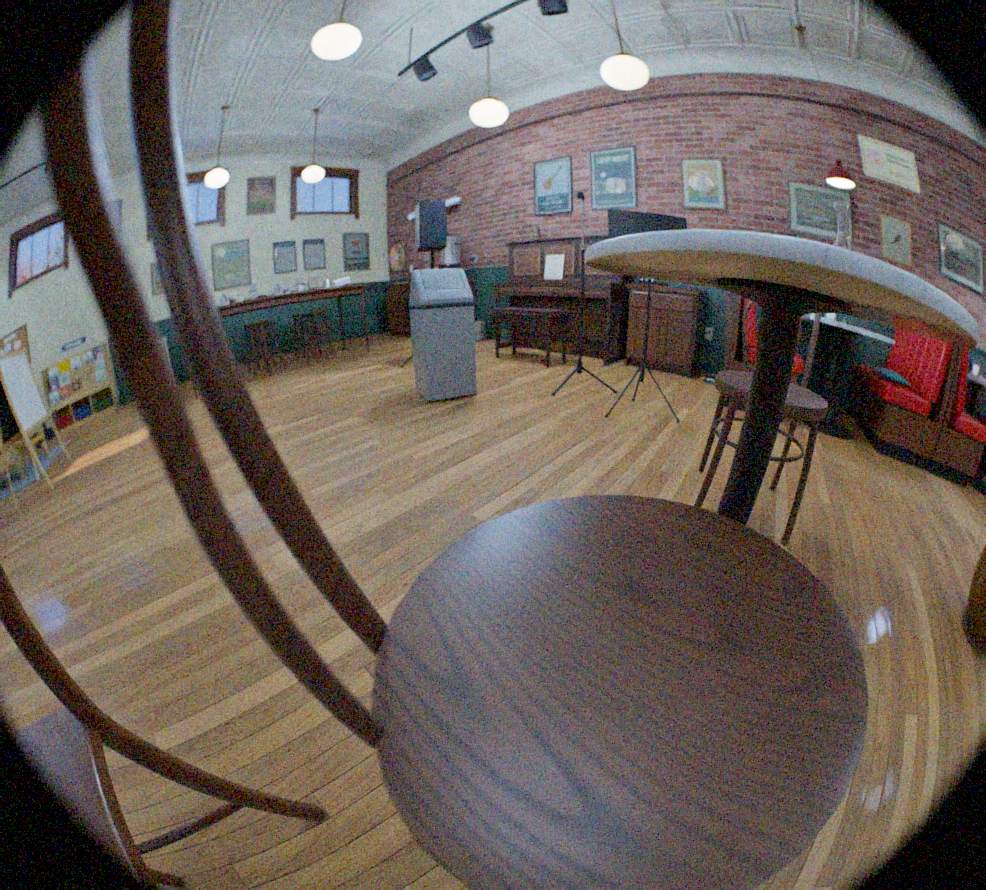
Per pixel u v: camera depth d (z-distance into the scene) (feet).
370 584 2.653
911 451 3.710
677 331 8.877
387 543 3.155
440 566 0.933
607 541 1.030
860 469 3.908
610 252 1.187
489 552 0.990
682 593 0.809
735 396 2.741
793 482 3.815
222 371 0.417
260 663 1.767
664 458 4.664
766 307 1.417
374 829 0.900
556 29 5.415
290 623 0.381
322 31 2.846
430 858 0.784
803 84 3.509
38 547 1.644
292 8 2.635
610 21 4.602
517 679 0.625
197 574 2.420
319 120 9.817
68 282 5.468
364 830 0.880
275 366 12.769
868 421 5.005
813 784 0.219
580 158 9.973
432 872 0.703
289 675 1.741
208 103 5.121
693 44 4.647
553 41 6.100
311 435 5.652
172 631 1.742
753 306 5.685
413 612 0.775
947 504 2.376
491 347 13.599
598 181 9.937
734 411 2.813
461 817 0.334
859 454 4.409
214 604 2.151
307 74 6.178
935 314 0.389
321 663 0.411
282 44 4.033
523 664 0.661
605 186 9.864
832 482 3.678
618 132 8.614
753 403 1.648
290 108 8.043
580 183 10.441
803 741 0.324
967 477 2.428
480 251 14.696
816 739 0.310
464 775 0.415
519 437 5.427
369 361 11.900
